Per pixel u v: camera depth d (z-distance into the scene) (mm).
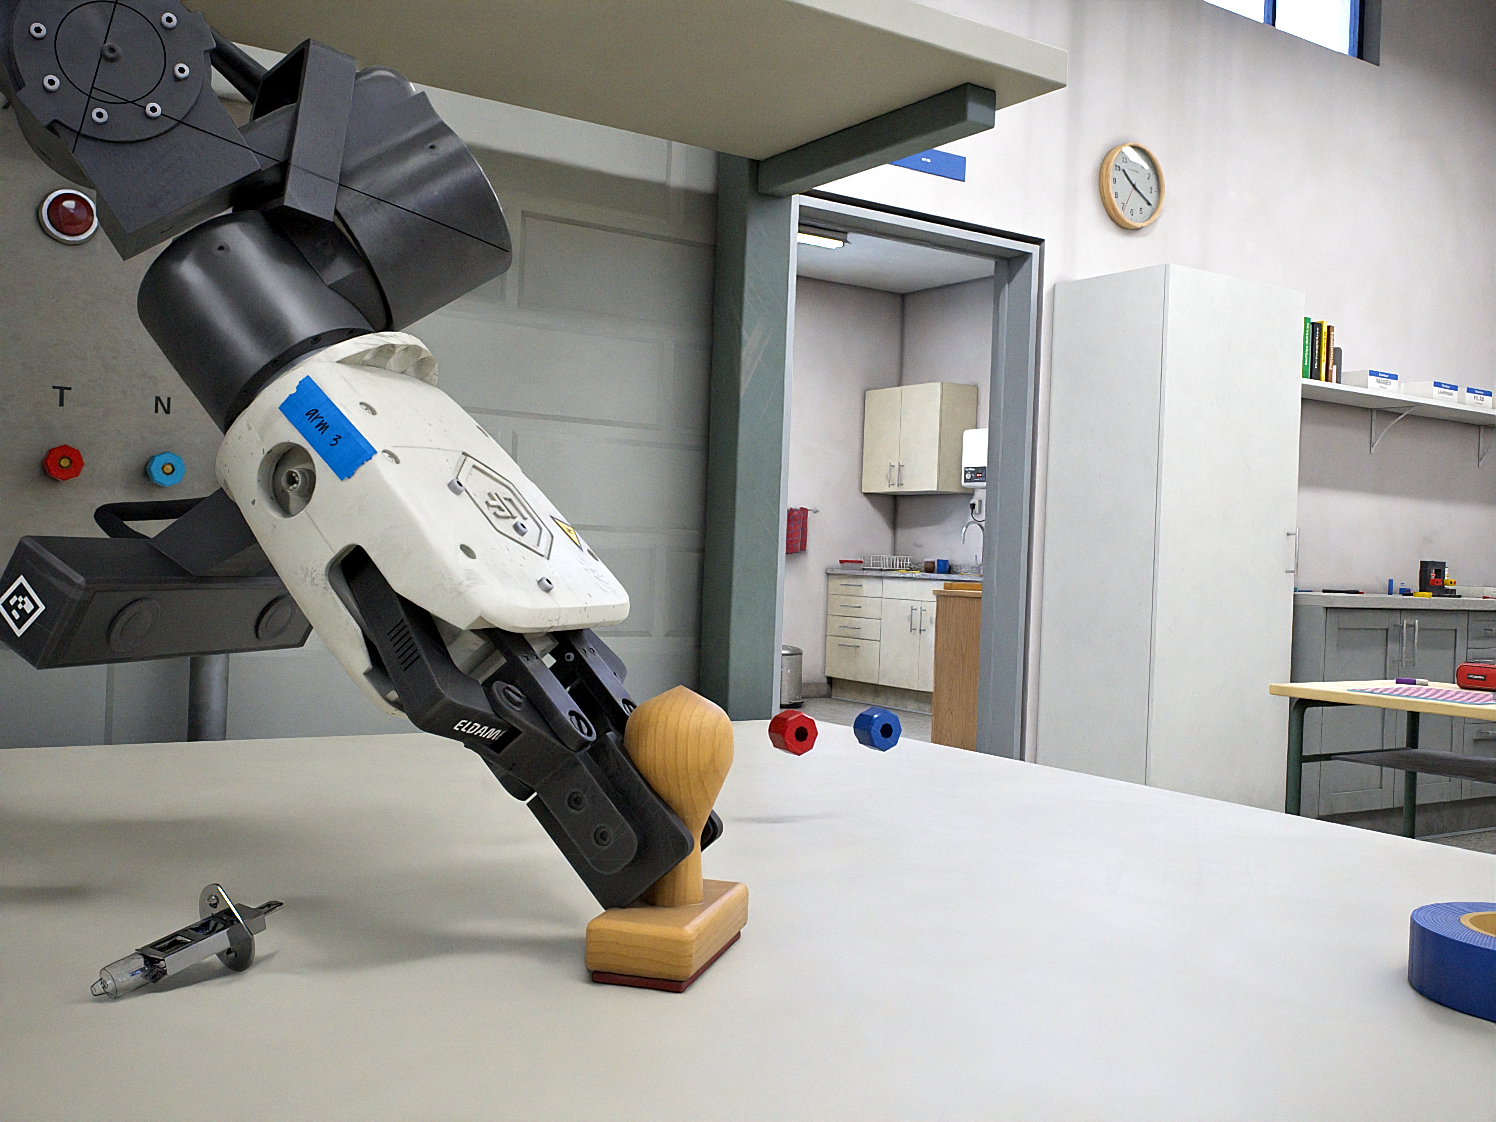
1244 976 407
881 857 551
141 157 410
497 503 414
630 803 389
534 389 973
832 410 9872
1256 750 4780
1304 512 5710
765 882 501
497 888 477
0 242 725
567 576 417
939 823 628
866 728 619
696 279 1043
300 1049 320
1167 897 502
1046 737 4868
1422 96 6104
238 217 428
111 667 828
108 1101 286
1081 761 4731
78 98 401
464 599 366
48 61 397
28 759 707
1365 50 5983
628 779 389
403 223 437
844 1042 338
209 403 424
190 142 415
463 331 944
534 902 460
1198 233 5318
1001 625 4917
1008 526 4904
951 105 838
